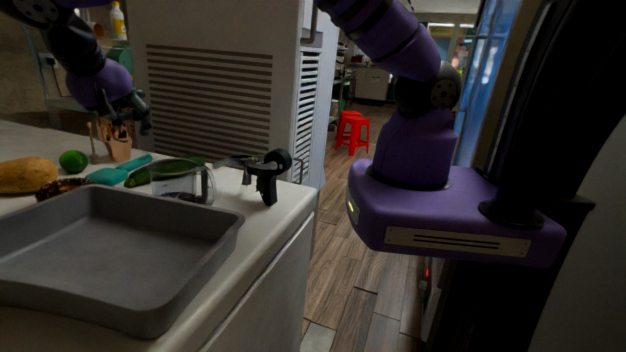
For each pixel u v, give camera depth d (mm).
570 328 1165
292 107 1016
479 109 1519
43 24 416
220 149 1164
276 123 1051
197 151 1205
